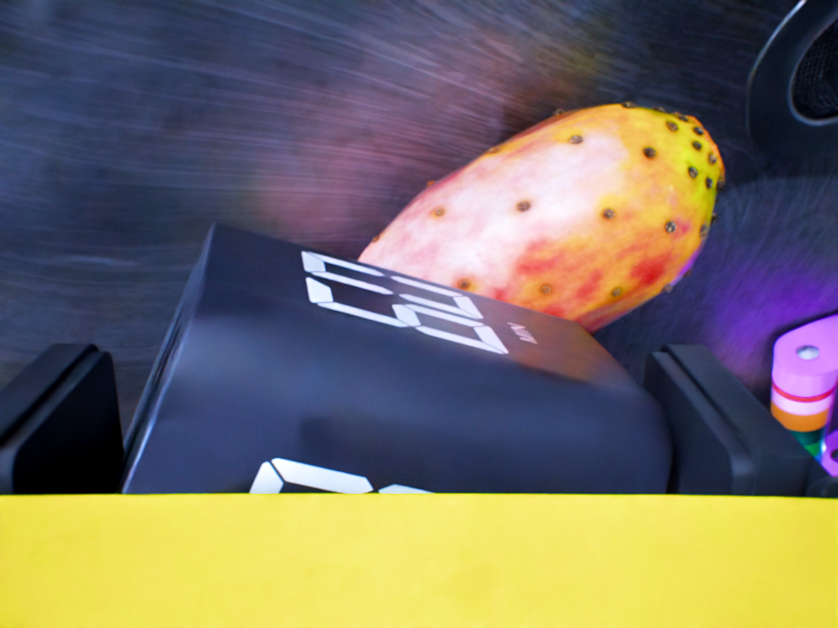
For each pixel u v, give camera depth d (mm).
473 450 110
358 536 61
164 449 104
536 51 198
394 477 109
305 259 137
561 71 205
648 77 216
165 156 182
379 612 52
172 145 181
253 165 191
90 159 176
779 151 235
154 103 173
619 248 182
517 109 208
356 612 52
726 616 53
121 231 190
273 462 106
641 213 181
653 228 182
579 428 115
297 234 209
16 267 187
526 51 197
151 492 106
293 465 107
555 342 138
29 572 57
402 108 195
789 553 59
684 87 223
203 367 103
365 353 110
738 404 111
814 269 308
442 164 211
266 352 105
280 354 106
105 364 131
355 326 113
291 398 105
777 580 56
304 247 145
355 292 128
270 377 104
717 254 280
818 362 316
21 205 177
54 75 161
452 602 53
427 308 133
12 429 104
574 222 180
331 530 61
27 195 176
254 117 183
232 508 64
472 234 182
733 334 319
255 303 110
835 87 241
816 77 239
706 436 108
